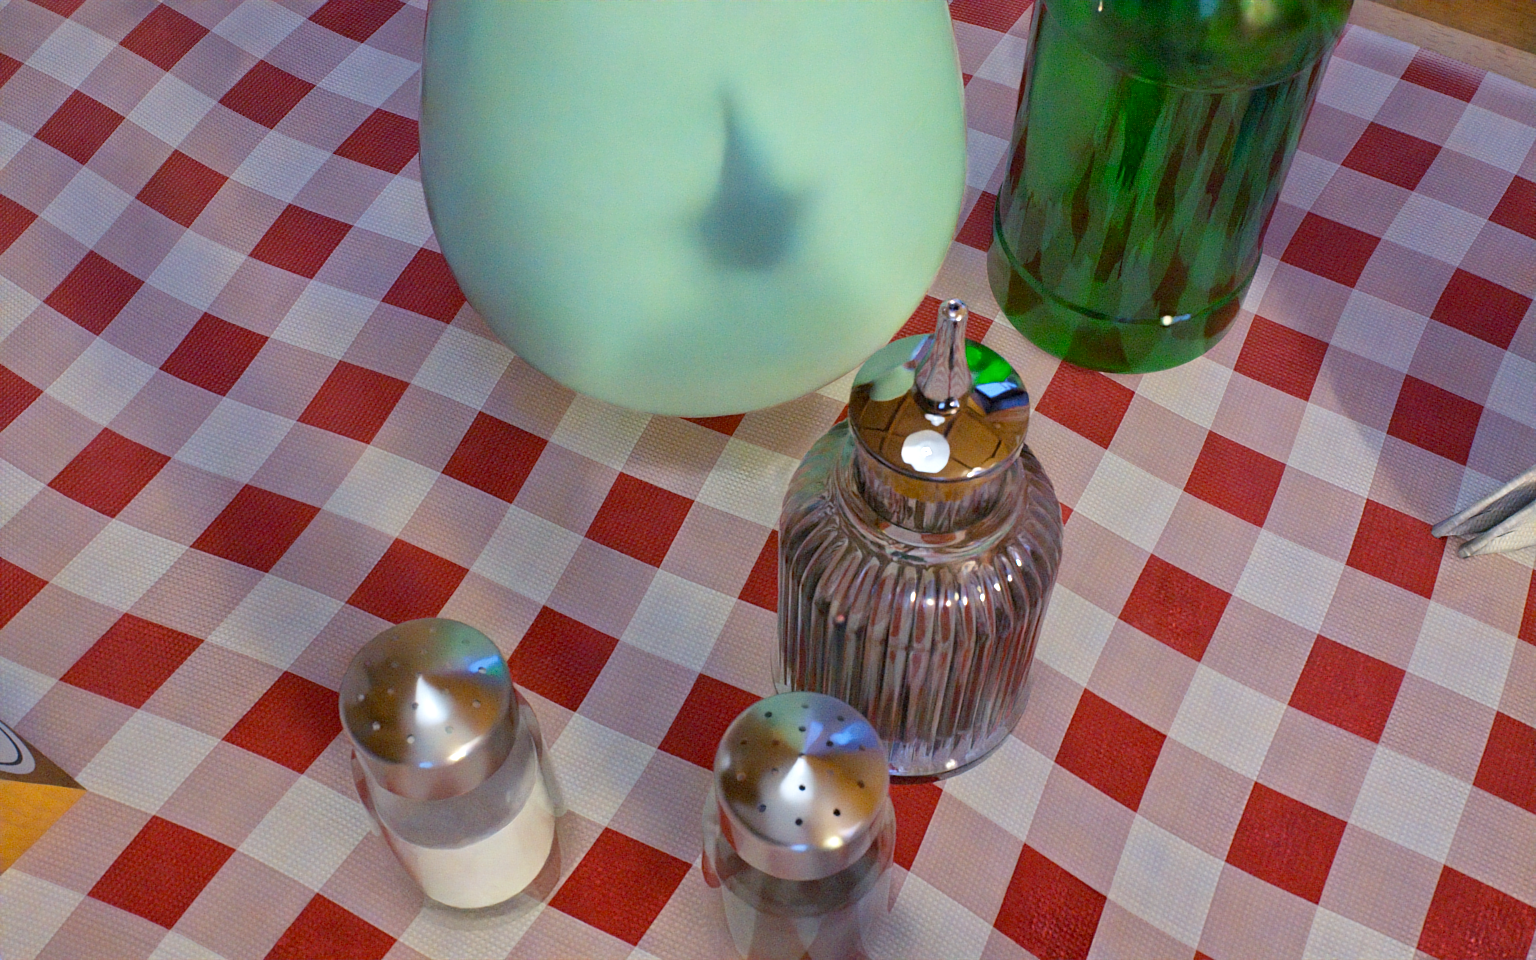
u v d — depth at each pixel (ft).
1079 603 1.378
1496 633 1.365
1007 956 1.214
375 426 1.474
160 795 1.280
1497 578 1.394
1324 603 1.379
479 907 1.233
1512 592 1.386
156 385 1.497
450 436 1.468
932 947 1.218
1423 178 1.646
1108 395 1.497
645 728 1.313
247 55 1.735
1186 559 1.402
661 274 1.206
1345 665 1.348
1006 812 1.276
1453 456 1.462
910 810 1.277
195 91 1.705
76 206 1.616
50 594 1.377
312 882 1.242
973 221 1.612
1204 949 1.218
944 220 1.322
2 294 1.555
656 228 1.179
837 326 1.284
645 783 1.288
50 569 1.391
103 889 1.238
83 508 1.424
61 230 1.599
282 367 1.509
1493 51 1.751
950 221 1.339
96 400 1.488
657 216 1.172
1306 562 1.401
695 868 1.250
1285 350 1.527
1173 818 1.274
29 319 1.538
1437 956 1.216
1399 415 1.486
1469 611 1.376
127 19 1.763
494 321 1.332
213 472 1.445
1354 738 1.312
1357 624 1.369
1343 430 1.477
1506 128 1.684
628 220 1.177
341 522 1.418
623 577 1.389
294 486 1.438
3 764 1.214
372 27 1.759
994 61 1.735
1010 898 1.239
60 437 1.465
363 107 1.693
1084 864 1.254
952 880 1.246
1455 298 1.562
